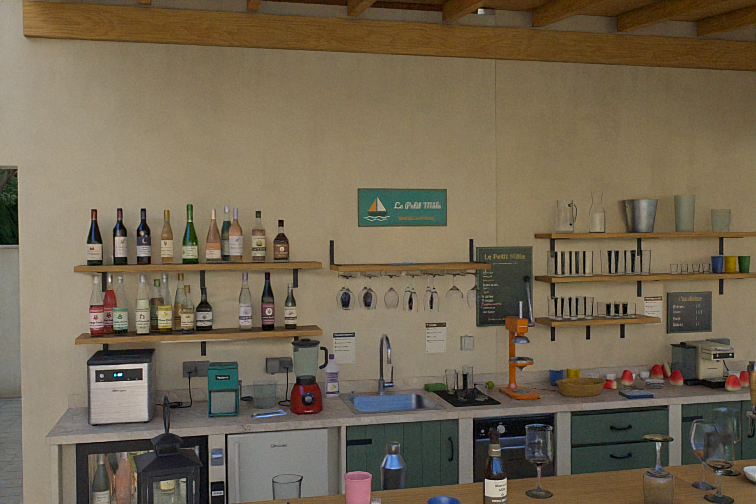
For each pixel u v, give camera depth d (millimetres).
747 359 5020
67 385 4079
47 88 4031
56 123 4044
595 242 4759
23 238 4017
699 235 4651
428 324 4519
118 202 4121
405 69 4466
